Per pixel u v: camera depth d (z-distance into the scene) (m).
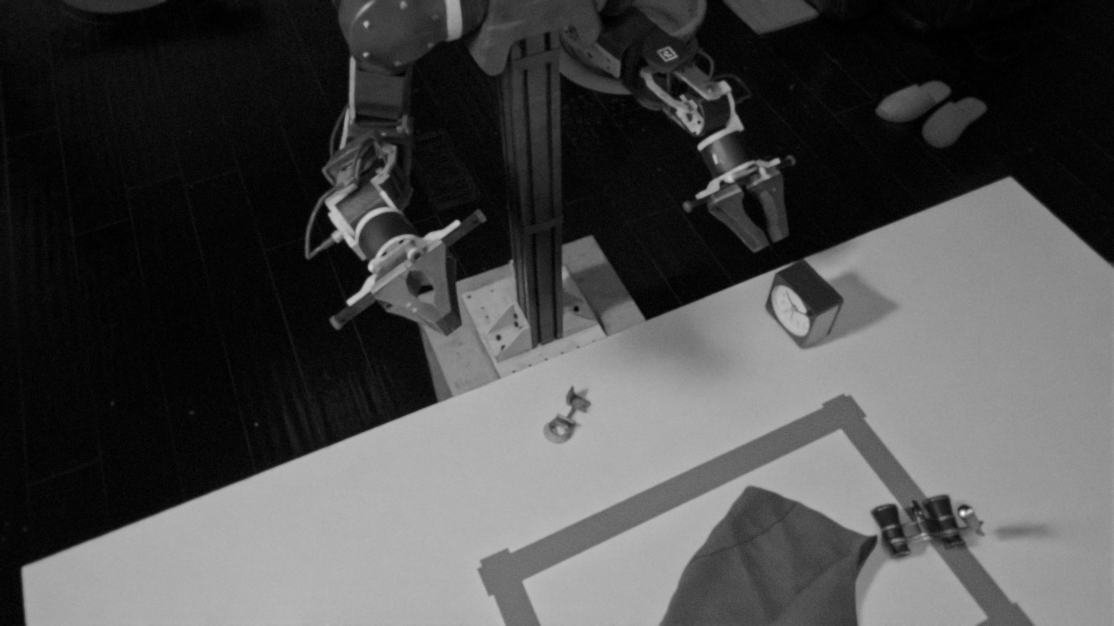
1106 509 0.957
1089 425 1.022
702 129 1.075
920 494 0.970
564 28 0.933
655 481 0.983
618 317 1.486
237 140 2.472
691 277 2.144
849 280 1.162
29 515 1.771
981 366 1.075
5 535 1.745
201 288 2.137
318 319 2.074
